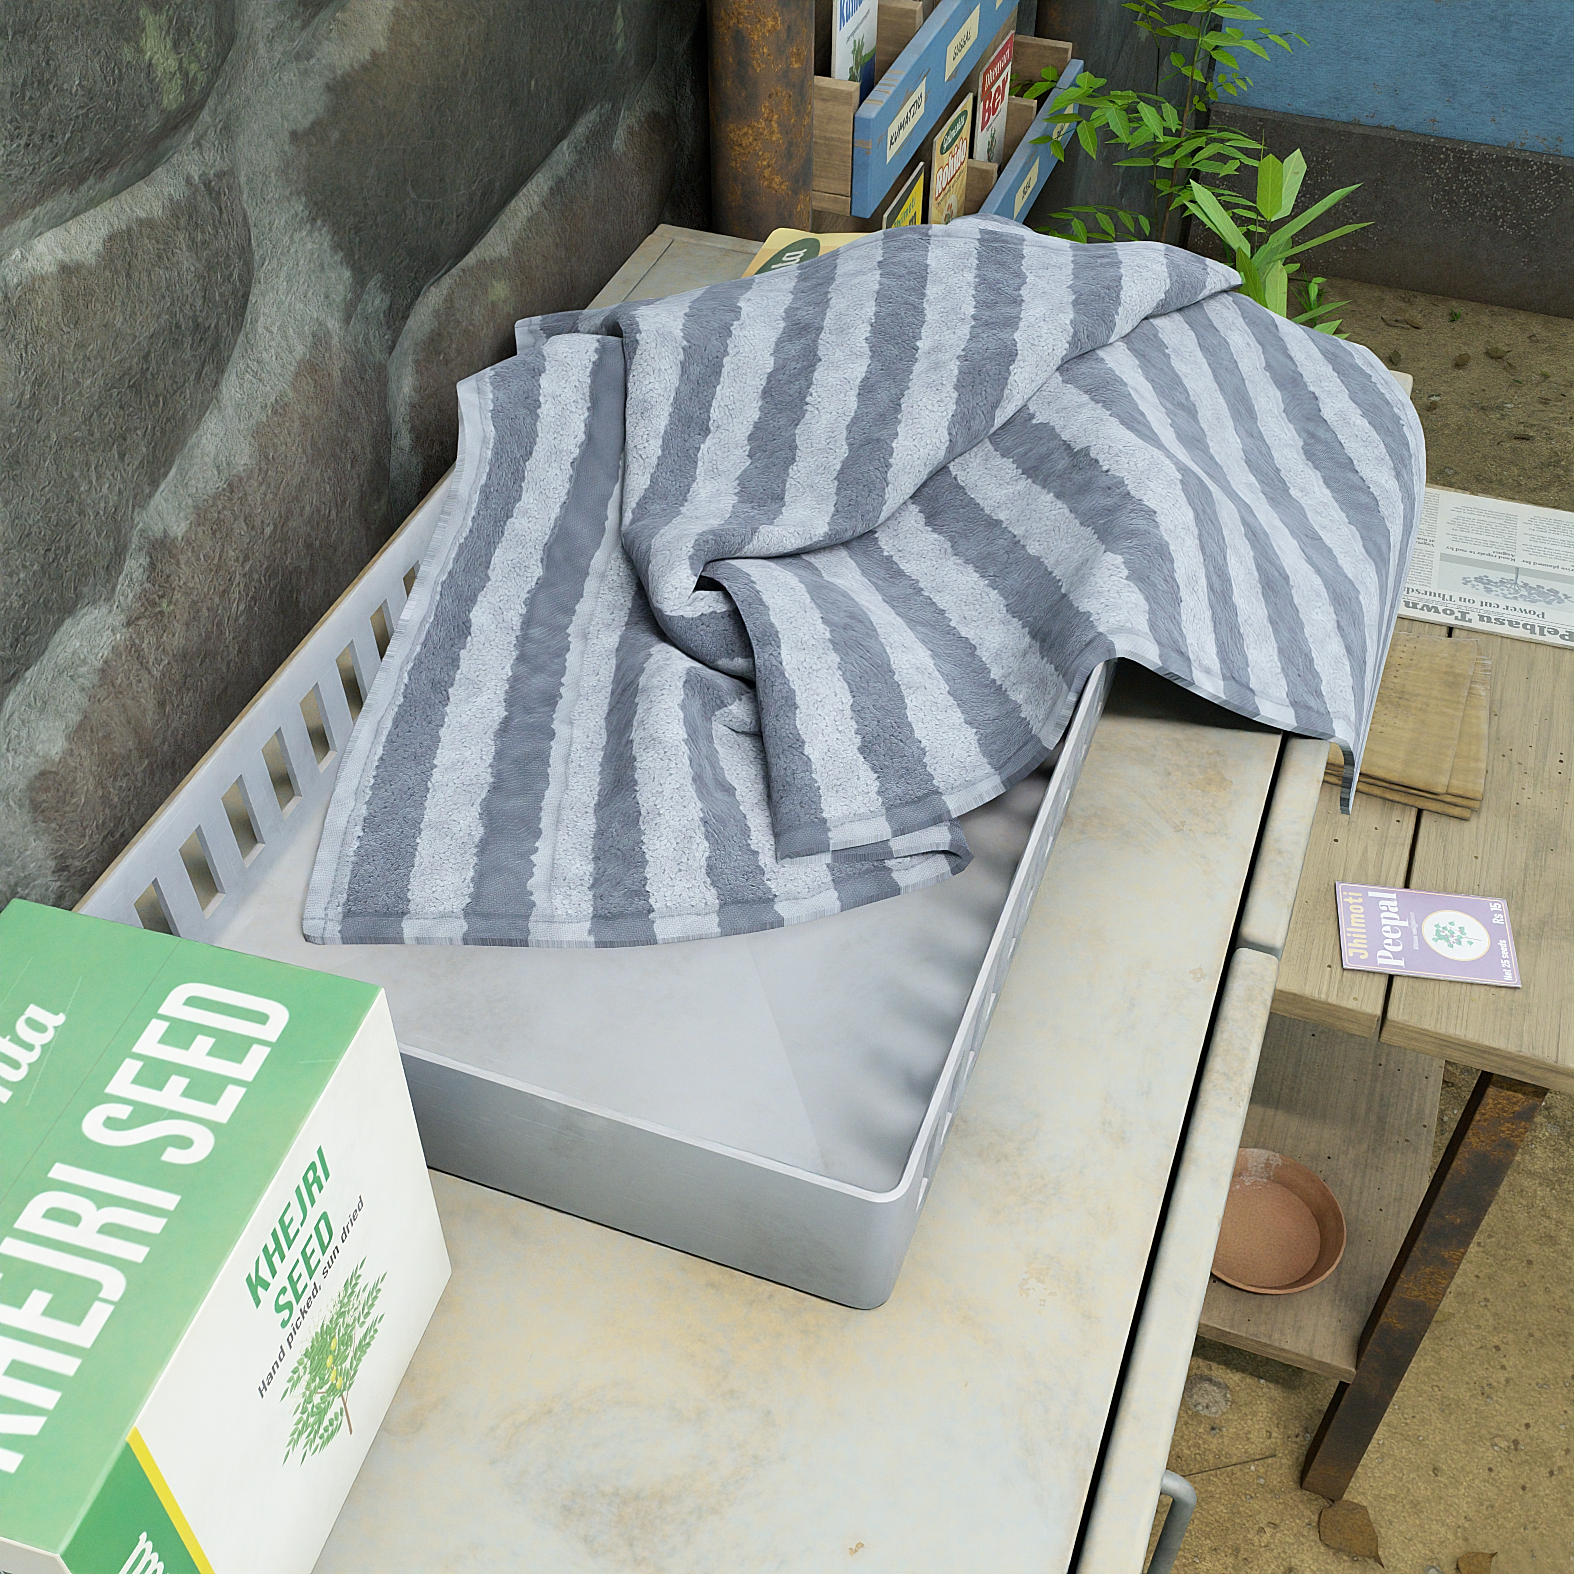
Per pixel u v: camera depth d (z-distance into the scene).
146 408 0.665
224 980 0.431
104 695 0.682
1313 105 3.318
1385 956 1.328
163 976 0.432
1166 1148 0.553
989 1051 0.578
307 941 0.603
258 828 0.610
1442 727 1.472
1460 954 1.329
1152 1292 0.523
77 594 0.651
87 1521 0.343
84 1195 0.389
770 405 0.753
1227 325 0.817
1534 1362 1.933
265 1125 0.402
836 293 0.779
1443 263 3.410
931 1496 0.477
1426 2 3.136
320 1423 0.447
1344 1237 1.720
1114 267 0.781
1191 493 0.681
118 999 0.427
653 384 0.735
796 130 0.930
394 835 0.632
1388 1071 1.892
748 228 0.962
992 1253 0.527
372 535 0.835
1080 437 0.711
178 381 0.677
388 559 0.652
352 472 0.804
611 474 0.741
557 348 0.738
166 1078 0.411
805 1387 0.498
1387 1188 1.792
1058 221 1.725
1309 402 0.814
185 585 0.703
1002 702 0.657
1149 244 0.802
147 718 0.701
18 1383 0.359
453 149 0.809
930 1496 0.477
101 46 0.585
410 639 0.670
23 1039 0.419
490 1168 0.529
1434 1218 1.472
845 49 1.038
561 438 0.727
